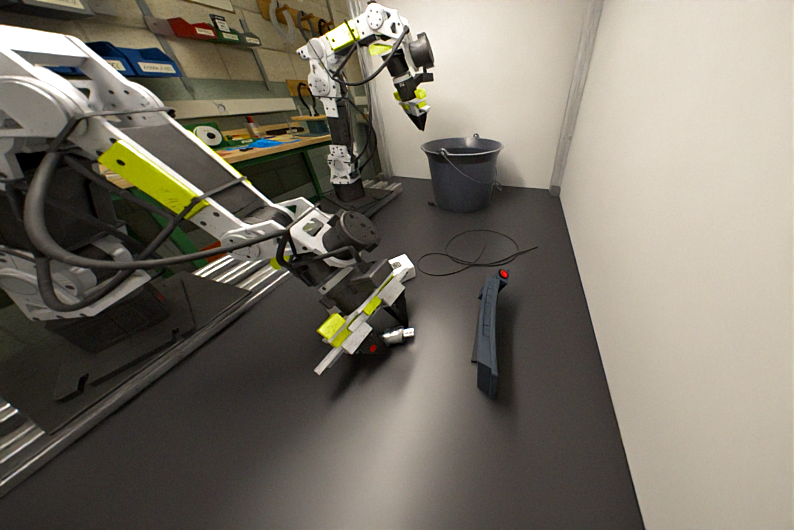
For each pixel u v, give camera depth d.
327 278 0.338
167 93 1.222
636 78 0.370
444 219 0.777
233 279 0.491
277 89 1.743
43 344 0.356
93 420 0.298
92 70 0.226
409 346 0.387
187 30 1.175
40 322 0.966
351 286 0.332
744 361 0.153
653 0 0.347
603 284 0.392
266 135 1.646
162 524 0.230
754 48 0.175
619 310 0.326
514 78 0.826
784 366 0.131
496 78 0.842
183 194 0.239
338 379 0.344
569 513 0.231
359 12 0.849
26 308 0.294
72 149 0.215
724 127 0.192
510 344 0.387
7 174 0.218
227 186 0.276
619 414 0.292
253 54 1.565
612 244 0.378
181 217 0.248
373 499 0.241
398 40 0.520
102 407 0.305
